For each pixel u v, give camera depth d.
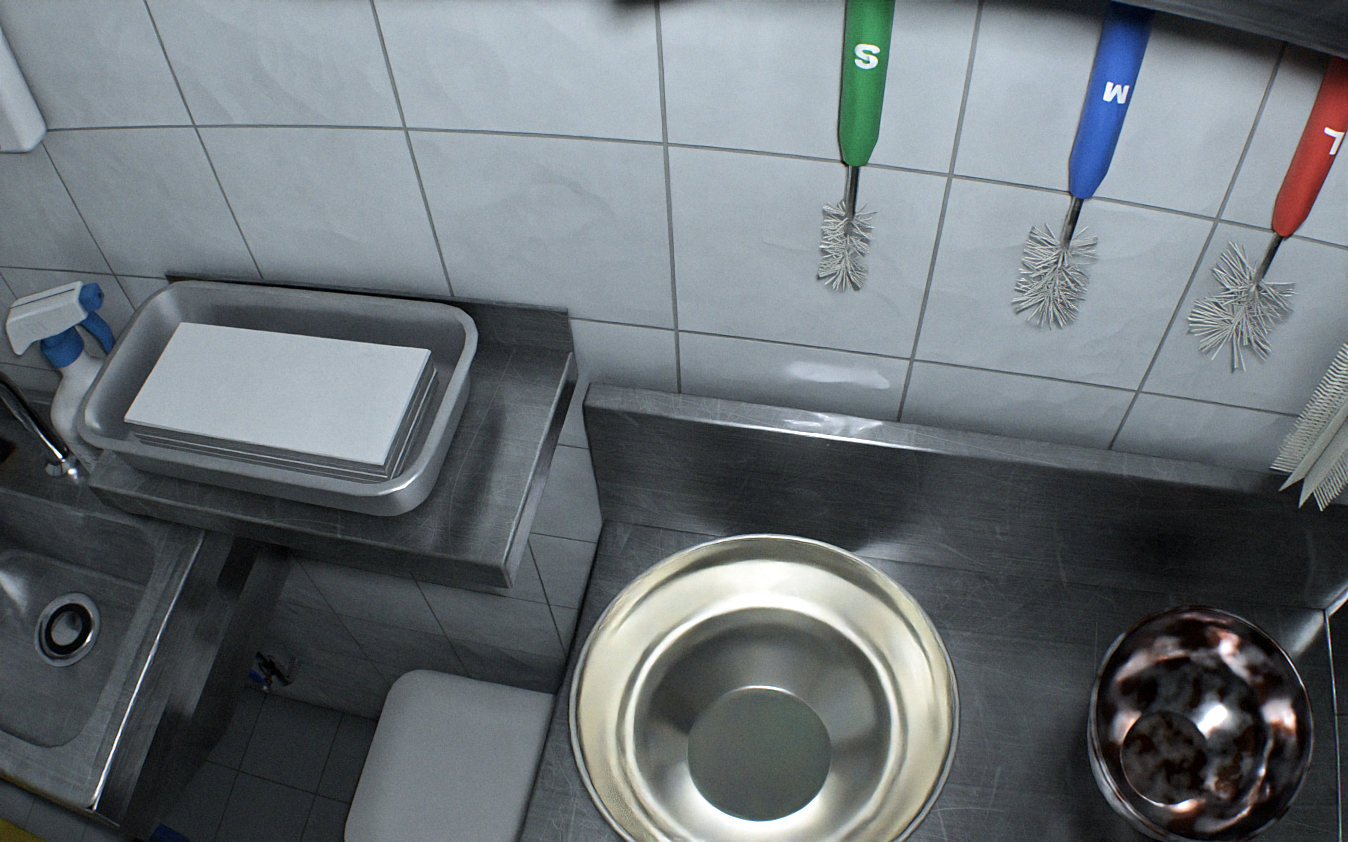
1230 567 0.674
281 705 1.591
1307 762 0.552
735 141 0.509
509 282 0.635
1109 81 0.382
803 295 0.592
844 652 0.687
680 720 0.685
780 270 0.579
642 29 0.463
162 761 0.795
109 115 0.570
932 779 0.577
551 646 1.123
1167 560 0.683
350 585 1.108
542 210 0.577
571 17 0.465
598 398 0.675
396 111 0.534
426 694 1.129
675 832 0.622
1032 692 0.685
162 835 0.999
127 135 0.583
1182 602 0.716
